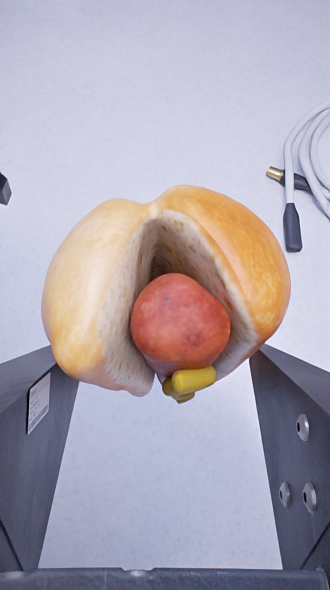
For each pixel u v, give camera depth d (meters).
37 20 0.507
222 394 0.343
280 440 0.126
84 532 0.305
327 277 0.384
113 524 0.307
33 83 0.469
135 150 0.436
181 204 0.097
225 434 0.331
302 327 0.366
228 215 0.095
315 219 0.408
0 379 0.106
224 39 0.500
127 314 0.097
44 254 0.389
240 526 0.308
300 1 0.527
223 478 0.319
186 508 0.311
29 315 0.366
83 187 0.418
